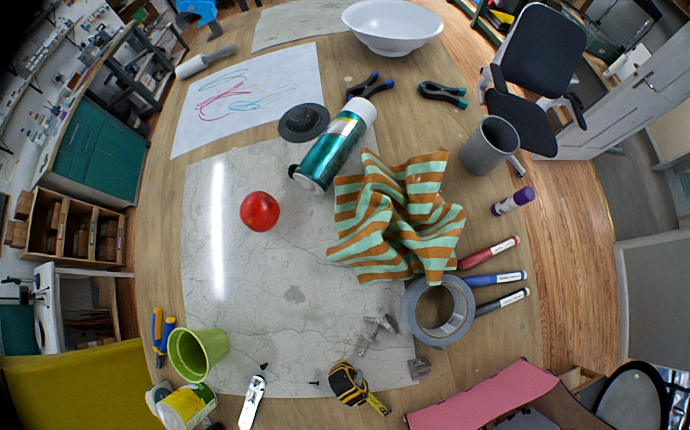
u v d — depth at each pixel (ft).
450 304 1.090
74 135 1.799
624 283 3.553
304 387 0.984
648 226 4.156
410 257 1.119
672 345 1.649
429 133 1.286
